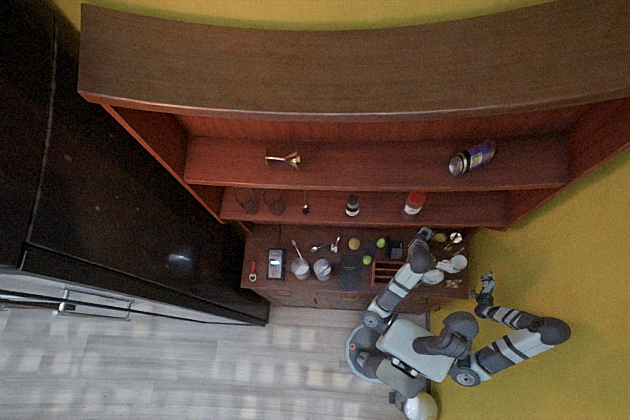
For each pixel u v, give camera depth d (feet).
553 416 3.126
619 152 2.401
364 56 2.053
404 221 3.663
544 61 1.942
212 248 4.340
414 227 4.909
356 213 3.598
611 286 2.599
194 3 2.146
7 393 7.922
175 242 3.443
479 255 4.815
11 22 2.074
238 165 3.030
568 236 3.054
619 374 2.512
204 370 7.703
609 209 2.694
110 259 2.585
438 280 4.415
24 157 2.038
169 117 2.838
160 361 7.828
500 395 4.022
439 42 2.027
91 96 2.136
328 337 7.651
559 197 3.232
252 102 2.050
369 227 5.012
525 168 2.810
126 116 2.357
